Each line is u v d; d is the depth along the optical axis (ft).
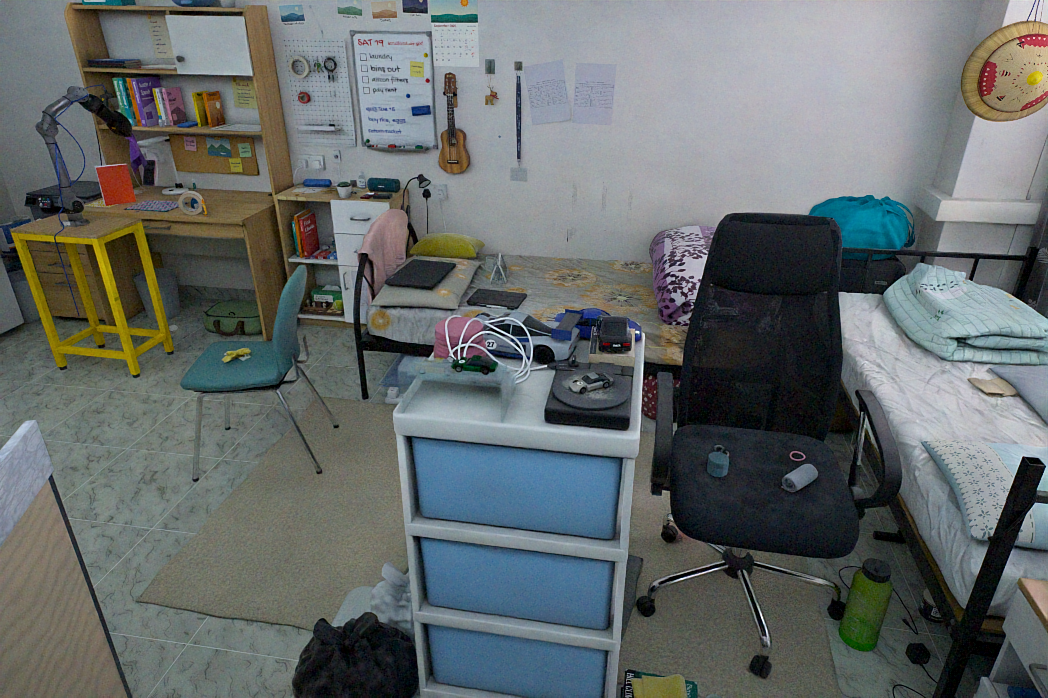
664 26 11.226
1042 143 10.261
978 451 6.435
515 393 3.890
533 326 4.270
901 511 7.080
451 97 12.070
